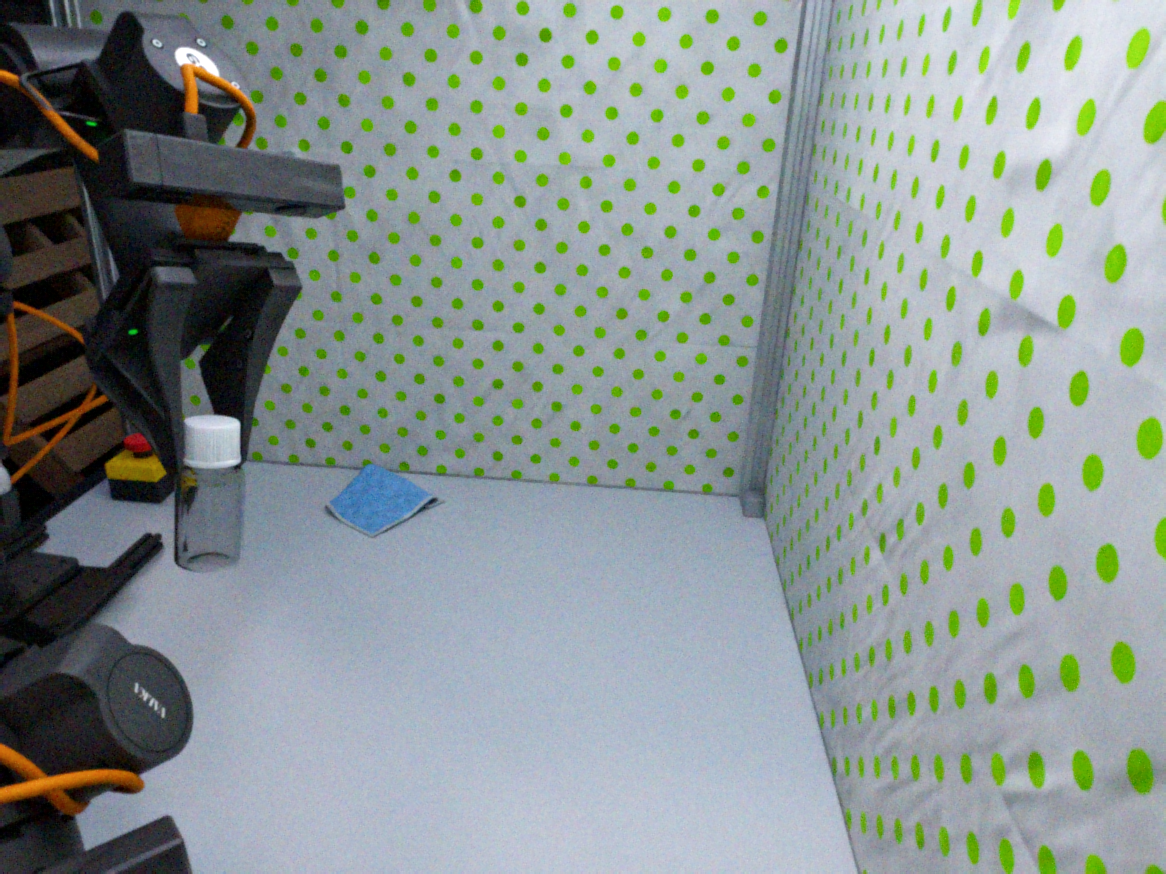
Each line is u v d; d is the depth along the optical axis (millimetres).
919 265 573
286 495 1122
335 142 1029
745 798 675
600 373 1122
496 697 773
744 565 1008
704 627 888
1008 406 425
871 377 670
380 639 845
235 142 1037
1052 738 361
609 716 757
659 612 910
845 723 675
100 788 366
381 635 851
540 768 695
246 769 680
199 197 415
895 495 592
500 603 913
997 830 405
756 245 1041
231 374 496
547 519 1093
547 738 728
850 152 785
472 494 1149
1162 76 314
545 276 1076
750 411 1117
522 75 983
